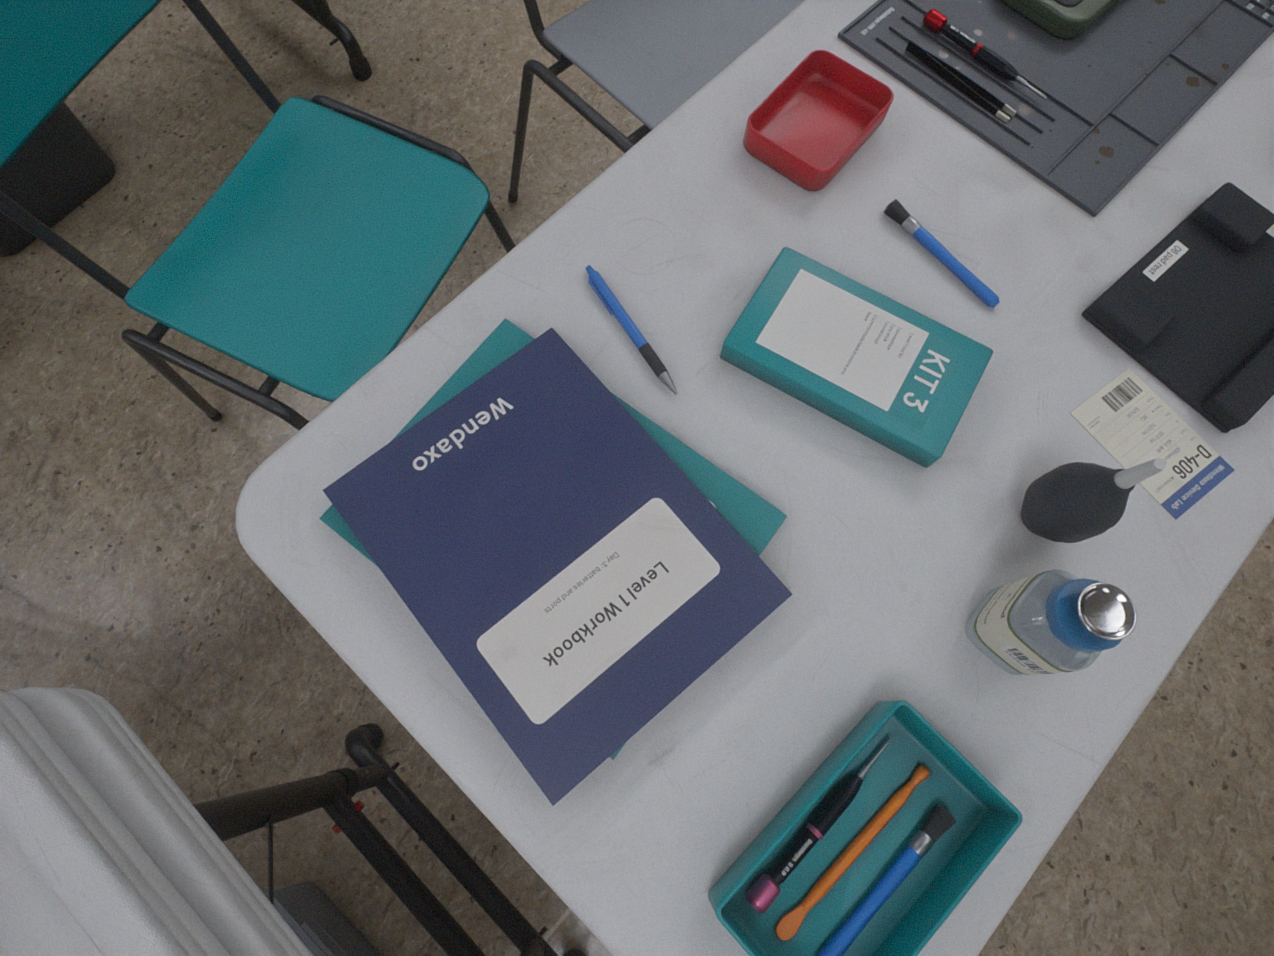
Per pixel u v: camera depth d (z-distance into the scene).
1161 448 0.553
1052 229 0.616
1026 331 0.585
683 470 0.533
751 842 0.465
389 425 0.556
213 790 1.152
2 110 0.785
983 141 0.646
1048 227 0.617
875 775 0.475
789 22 0.690
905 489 0.542
